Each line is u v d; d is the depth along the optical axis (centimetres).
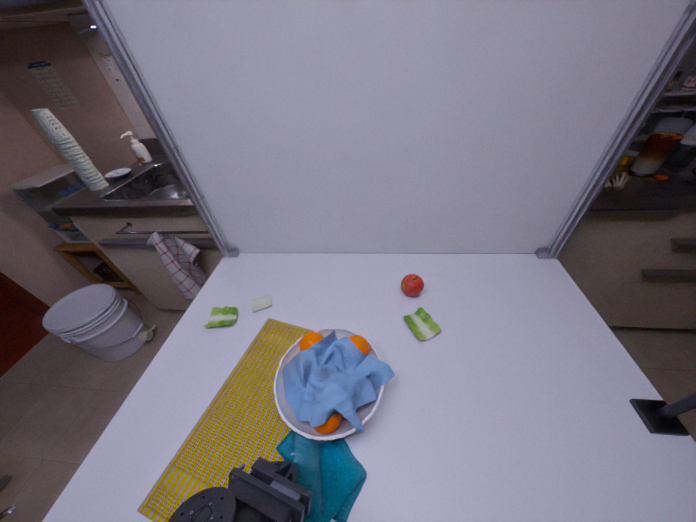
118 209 107.8
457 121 62.3
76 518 45.8
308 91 60.9
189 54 58.1
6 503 104.5
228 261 96.2
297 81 59.7
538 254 84.6
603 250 101.1
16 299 156.3
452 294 76.6
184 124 68.7
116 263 137.1
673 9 46.8
